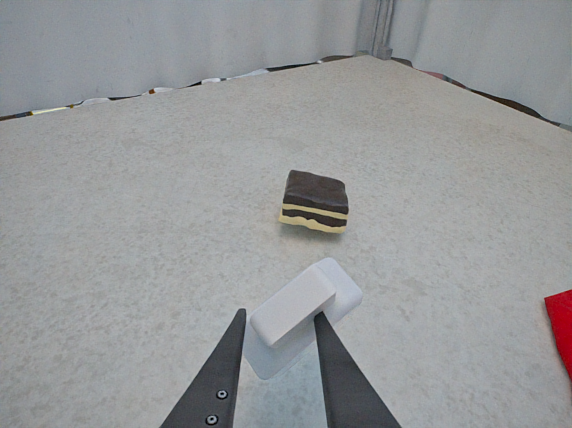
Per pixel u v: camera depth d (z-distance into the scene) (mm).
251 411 297
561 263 435
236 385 151
